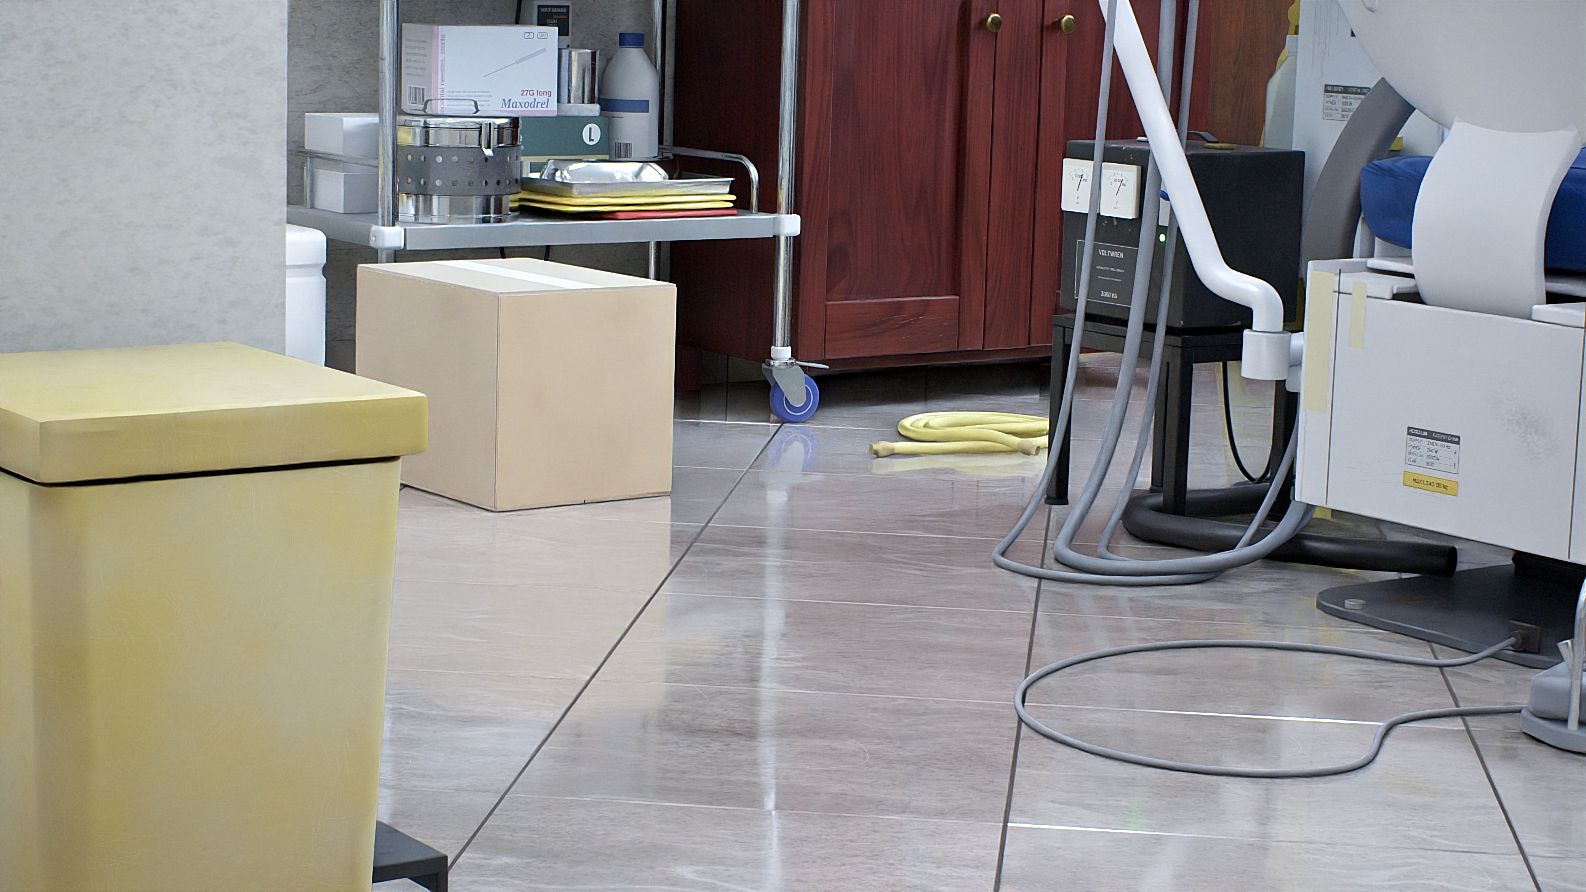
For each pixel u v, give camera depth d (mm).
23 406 1834
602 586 3309
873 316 4614
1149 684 2935
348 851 1973
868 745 2676
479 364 3719
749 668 2950
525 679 2878
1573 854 2409
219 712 1899
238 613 1894
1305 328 3298
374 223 4120
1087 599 3318
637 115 4542
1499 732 2791
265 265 2237
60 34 2120
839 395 4797
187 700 1885
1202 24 4919
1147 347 3731
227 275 2220
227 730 1905
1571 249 3128
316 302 4062
